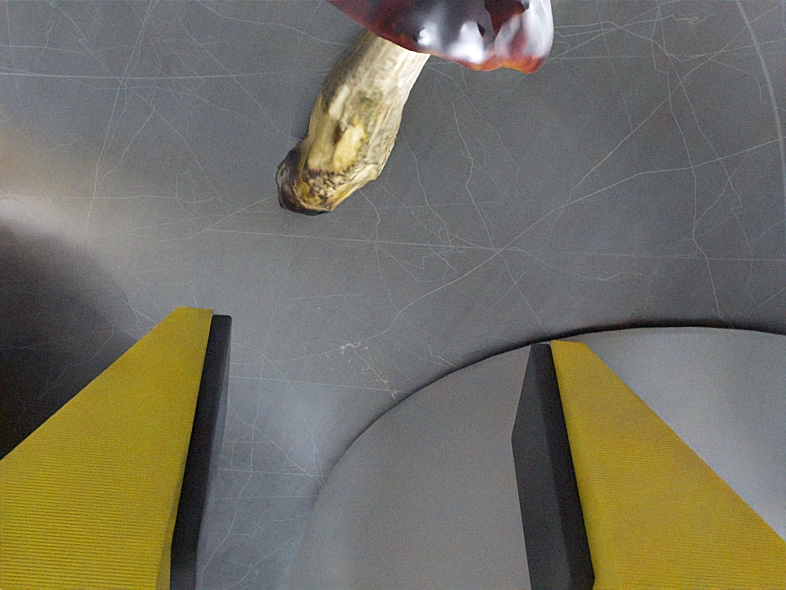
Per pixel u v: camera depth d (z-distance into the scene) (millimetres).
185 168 223
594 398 122
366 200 220
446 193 216
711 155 202
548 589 113
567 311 227
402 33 159
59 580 91
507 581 276
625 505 107
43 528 96
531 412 128
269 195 223
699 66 193
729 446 240
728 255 213
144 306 245
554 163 208
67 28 210
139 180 226
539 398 125
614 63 195
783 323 220
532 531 122
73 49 212
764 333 222
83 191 230
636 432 117
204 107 214
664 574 99
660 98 198
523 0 165
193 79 211
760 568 101
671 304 222
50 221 236
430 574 279
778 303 217
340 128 186
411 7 158
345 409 252
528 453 128
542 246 219
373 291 232
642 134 202
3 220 238
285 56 205
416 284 229
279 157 218
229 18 203
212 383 120
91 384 114
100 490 100
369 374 245
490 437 250
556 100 201
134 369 117
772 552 103
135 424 109
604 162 207
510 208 215
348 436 257
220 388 120
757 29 188
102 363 257
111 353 255
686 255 215
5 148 227
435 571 278
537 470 122
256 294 238
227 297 240
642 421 119
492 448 251
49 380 263
